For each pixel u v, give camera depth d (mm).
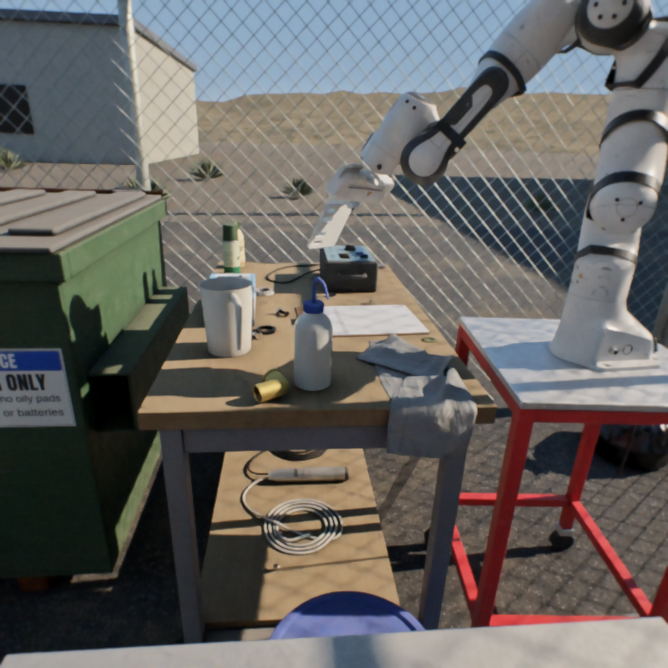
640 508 1777
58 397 1131
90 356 1199
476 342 1154
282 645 469
